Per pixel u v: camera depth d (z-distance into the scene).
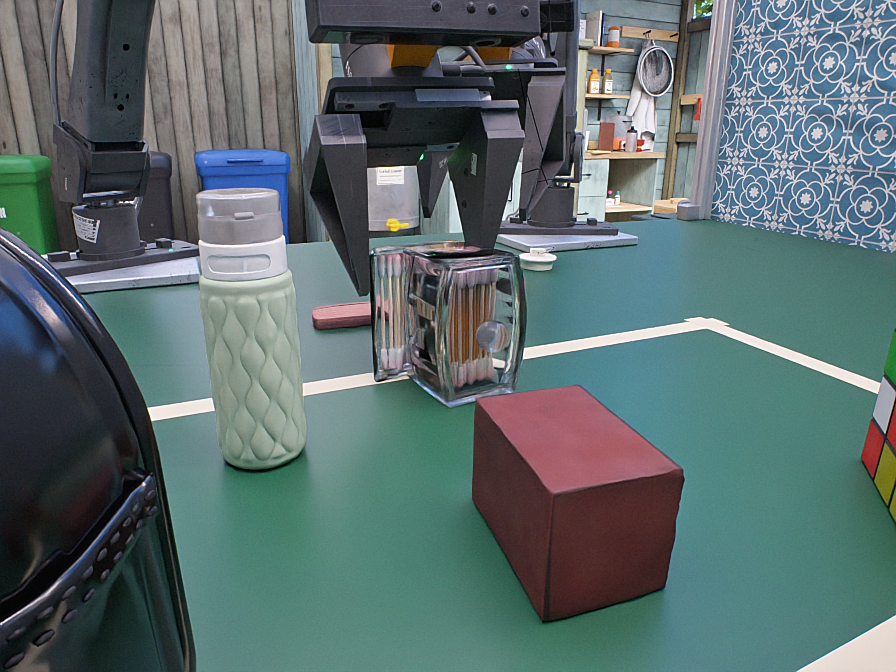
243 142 3.616
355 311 0.513
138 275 0.626
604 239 0.844
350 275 0.376
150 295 0.596
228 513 0.259
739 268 0.727
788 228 0.985
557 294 0.606
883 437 0.276
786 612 0.205
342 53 0.374
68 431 0.083
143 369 0.413
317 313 0.509
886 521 0.253
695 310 0.555
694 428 0.335
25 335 0.083
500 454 0.229
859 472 0.290
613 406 0.362
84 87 0.565
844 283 0.660
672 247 0.855
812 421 0.343
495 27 0.318
